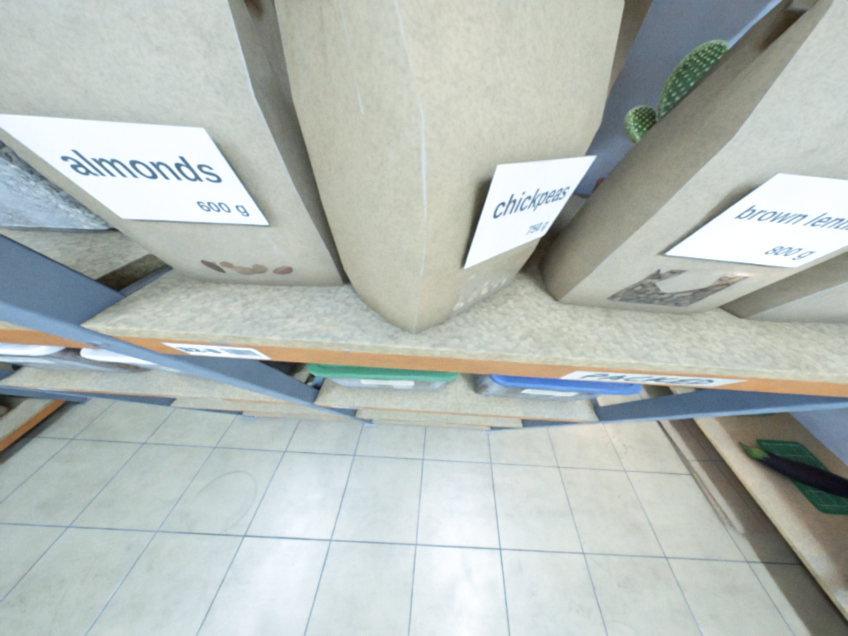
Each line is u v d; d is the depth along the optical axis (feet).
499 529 2.871
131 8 0.206
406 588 2.478
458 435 3.656
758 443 3.238
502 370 0.531
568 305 0.548
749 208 0.290
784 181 0.260
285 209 0.352
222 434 3.460
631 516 3.044
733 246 0.343
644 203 0.340
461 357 0.463
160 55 0.221
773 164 0.263
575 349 0.447
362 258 0.316
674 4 0.768
